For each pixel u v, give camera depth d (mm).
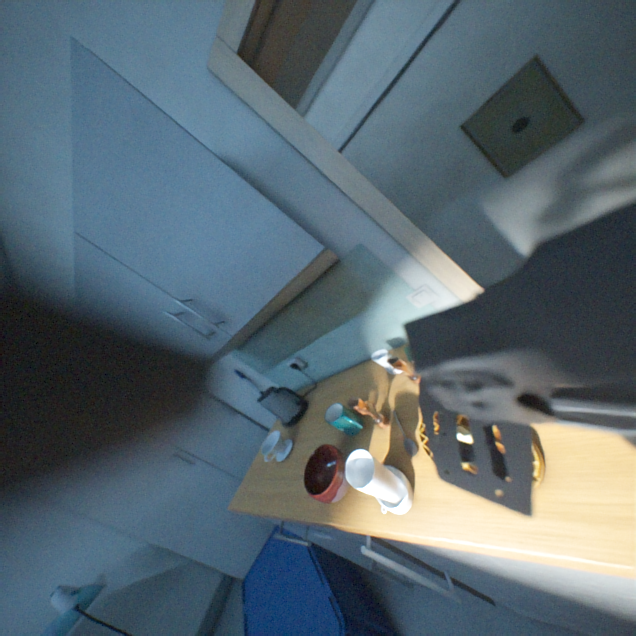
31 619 743
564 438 244
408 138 1479
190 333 582
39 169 712
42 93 567
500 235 1670
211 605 1006
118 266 496
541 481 226
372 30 1246
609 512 183
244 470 1189
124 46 465
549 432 258
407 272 596
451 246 1804
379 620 633
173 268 454
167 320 574
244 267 404
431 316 89
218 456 1159
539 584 309
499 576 340
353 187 501
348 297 688
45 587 799
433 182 1585
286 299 605
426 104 1363
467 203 1606
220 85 462
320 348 865
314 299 728
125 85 280
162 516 855
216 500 1006
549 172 1400
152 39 446
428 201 1661
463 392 67
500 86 1246
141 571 960
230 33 405
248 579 815
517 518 215
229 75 441
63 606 652
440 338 73
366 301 679
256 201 325
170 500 905
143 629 859
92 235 458
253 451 1308
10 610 733
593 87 1166
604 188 1378
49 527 898
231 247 385
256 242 366
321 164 490
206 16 406
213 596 1035
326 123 1545
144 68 478
